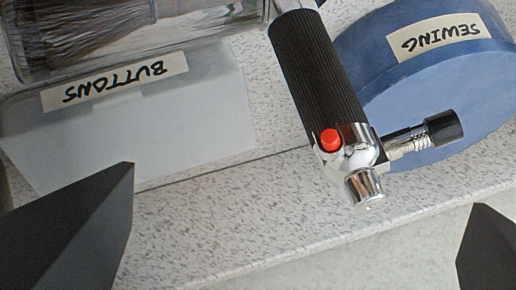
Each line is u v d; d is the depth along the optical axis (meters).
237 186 0.623
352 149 0.403
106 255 0.085
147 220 0.596
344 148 0.403
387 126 0.547
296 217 0.616
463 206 0.677
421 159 0.619
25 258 0.065
